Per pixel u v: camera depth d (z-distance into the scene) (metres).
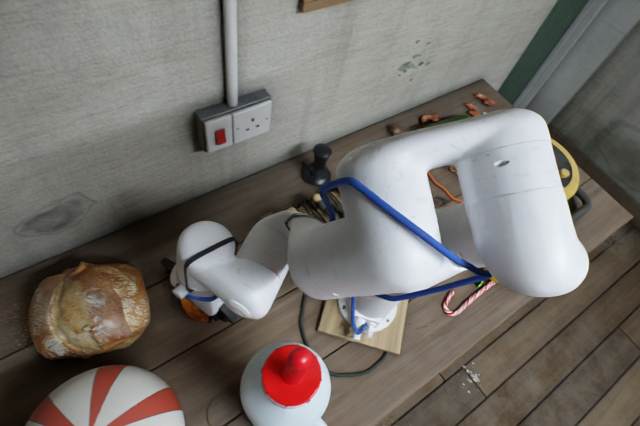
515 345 1.867
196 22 0.634
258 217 0.985
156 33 0.611
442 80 1.253
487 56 1.302
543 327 1.937
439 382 1.724
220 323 0.845
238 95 0.807
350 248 0.390
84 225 0.842
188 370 0.790
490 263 0.381
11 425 0.700
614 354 1.930
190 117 0.779
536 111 2.502
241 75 0.771
